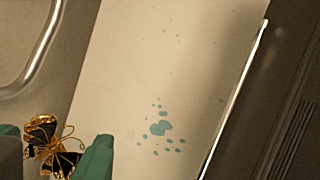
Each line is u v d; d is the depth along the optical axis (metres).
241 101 0.186
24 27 0.358
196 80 0.383
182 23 0.395
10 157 0.089
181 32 0.394
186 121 0.383
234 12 0.375
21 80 0.330
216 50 0.378
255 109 0.172
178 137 0.385
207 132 0.374
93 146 0.166
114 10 0.428
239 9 0.373
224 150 0.184
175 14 0.399
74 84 0.494
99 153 0.157
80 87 0.436
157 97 0.398
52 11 0.345
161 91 0.397
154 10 0.409
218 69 0.375
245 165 0.163
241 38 0.370
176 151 0.384
